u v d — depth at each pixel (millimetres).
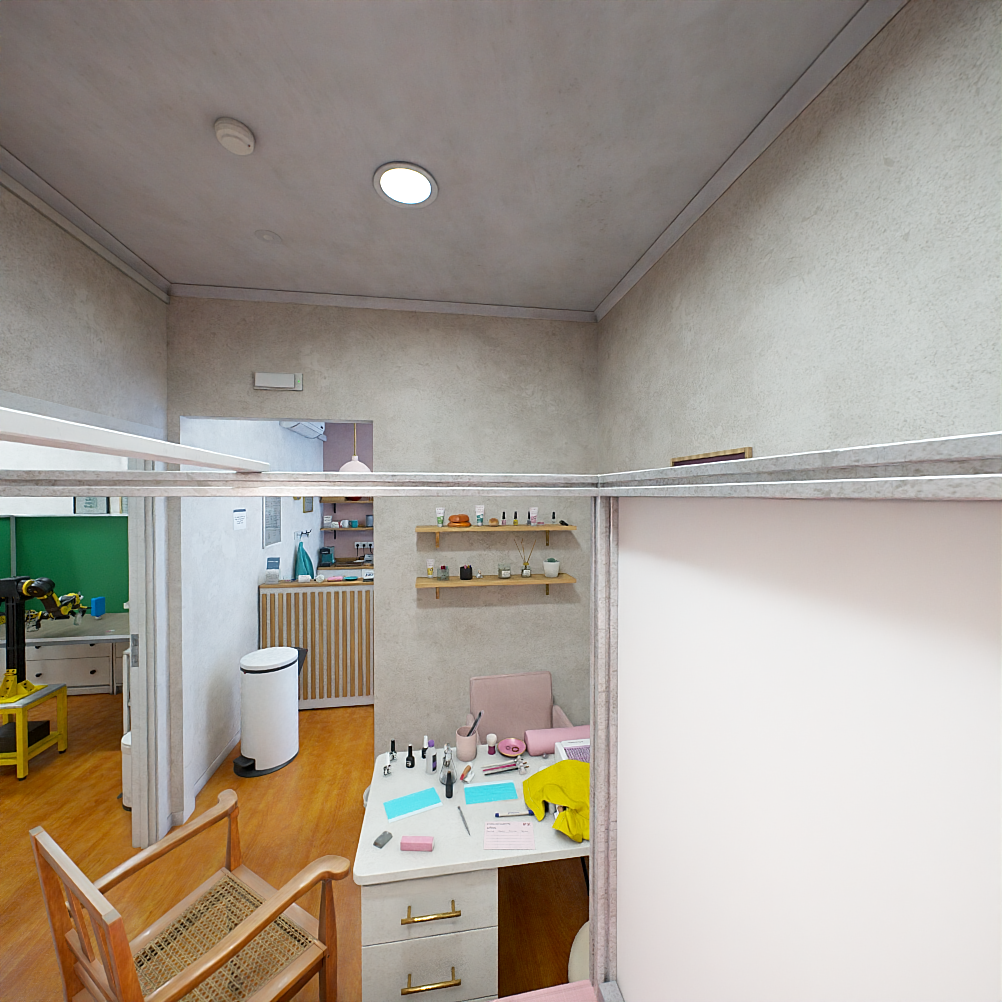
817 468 363
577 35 1029
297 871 2025
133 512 2139
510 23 1003
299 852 2133
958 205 832
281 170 1457
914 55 907
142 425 2066
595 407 2637
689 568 596
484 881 1219
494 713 2287
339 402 2410
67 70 1114
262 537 3547
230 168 1448
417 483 745
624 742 785
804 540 419
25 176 1460
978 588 289
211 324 2306
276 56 1078
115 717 3426
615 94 1180
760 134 1294
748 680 490
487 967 1224
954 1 837
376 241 1866
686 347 1720
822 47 1056
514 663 2582
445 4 964
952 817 304
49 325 1577
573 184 1523
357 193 1568
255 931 1077
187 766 2353
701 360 1625
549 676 2371
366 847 1239
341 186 1533
